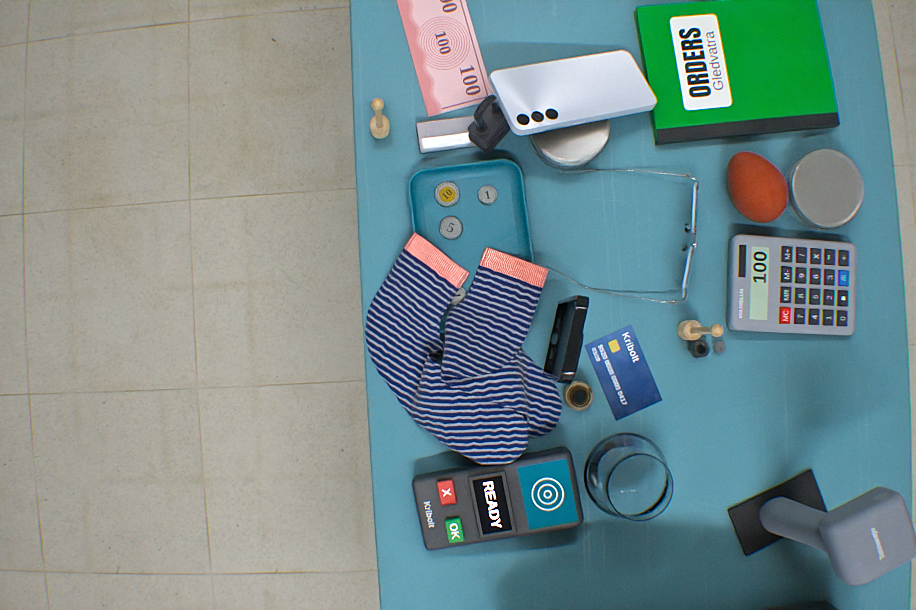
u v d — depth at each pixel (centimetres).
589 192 88.6
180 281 178.2
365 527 176.2
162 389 177.4
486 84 88.9
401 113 88.9
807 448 87.5
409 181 87.0
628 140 88.8
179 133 179.5
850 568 68.8
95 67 180.1
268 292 178.2
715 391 87.8
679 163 88.7
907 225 179.1
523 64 89.1
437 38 89.1
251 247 178.6
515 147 88.8
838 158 85.8
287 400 177.3
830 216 85.5
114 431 176.9
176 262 178.4
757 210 83.7
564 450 83.8
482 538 84.0
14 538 175.8
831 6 89.5
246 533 176.1
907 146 179.8
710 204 88.6
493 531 83.2
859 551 68.3
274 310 178.0
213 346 177.7
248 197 179.0
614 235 88.4
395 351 87.7
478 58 89.1
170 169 179.2
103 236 178.6
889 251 88.4
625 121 88.9
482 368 83.8
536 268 86.3
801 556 87.1
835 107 87.6
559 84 84.4
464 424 84.2
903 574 87.0
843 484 87.4
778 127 87.5
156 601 175.4
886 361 87.9
